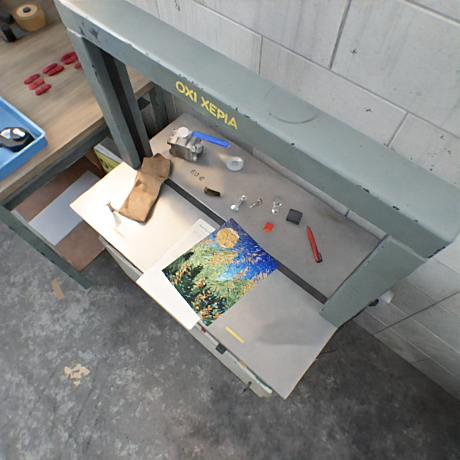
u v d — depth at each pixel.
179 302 1.008
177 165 1.226
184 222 1.125
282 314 0.988
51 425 1.559
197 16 0.988
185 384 1.627
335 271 1.042
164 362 1.672
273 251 1.074
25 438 1.538
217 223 1.122
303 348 0.946
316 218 1.123
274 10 0.805
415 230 0.490
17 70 1.287
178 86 0.644
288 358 0.935
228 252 1.074
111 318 1.770
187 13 1.007
